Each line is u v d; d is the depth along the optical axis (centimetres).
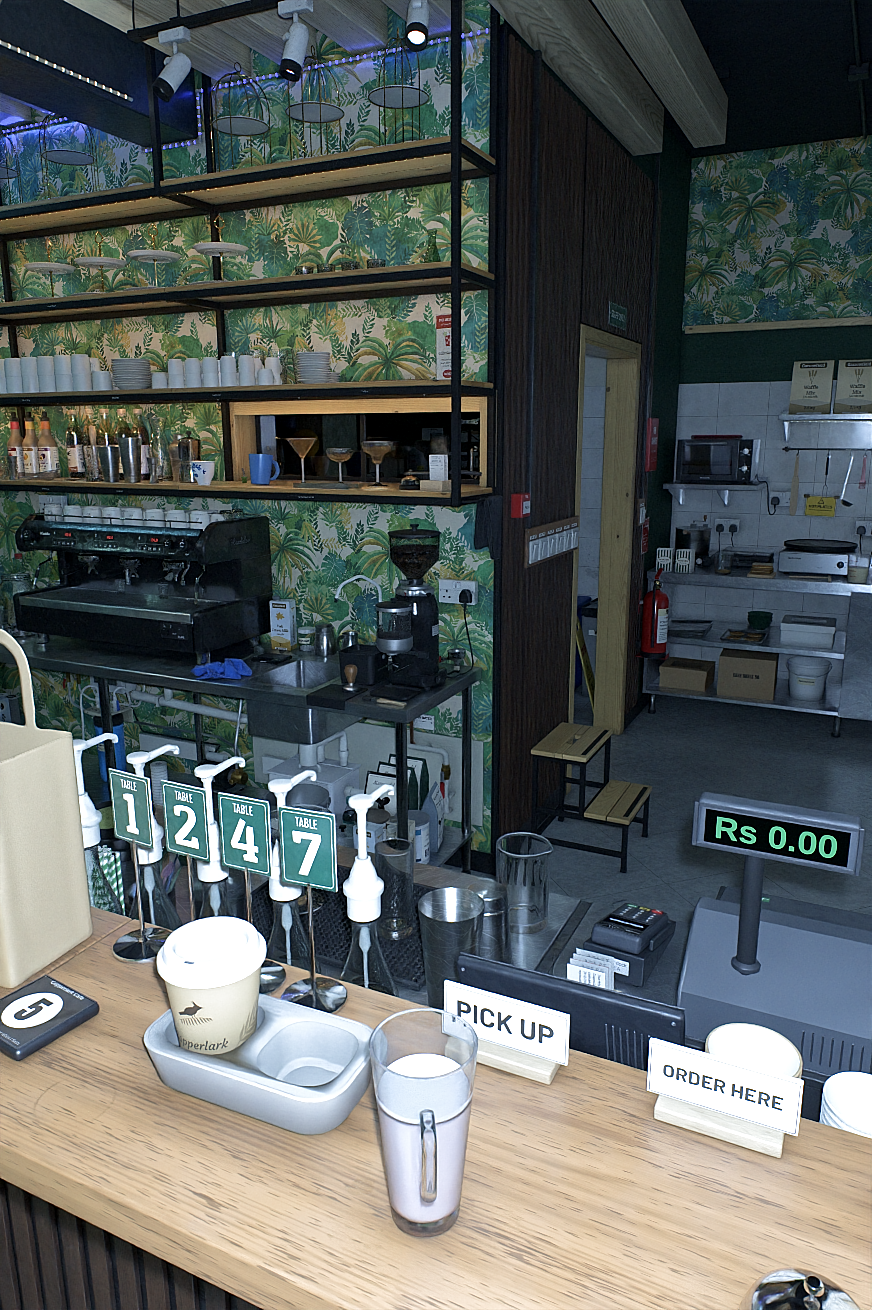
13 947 92.3
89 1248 112.4
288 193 328.6
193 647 336.1
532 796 370.0
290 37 245.7
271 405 355.5
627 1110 76.0
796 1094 70.7
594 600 612.9
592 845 383.5
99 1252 111.6
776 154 523.0
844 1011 99.7
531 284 326.2
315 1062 81.0
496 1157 71.1
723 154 534.8
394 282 307.5
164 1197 67.5
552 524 370.9
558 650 401.4
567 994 95.0
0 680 463.5
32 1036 83.4
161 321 371.3
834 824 96.3
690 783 450.7
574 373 383.2
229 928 81.6
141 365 349.0
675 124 482.6
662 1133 73.4
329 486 315.8
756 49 388.3
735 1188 68.1
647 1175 69.3
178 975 75.1
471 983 100.8
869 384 511.0
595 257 390.6
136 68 314.6
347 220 326.0
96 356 390.2
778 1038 90.9
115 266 362.0
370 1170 69.9
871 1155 71.1
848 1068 99.0
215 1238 64.0
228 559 342.3
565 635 406.0
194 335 365.6
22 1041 82.7
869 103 452.8
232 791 388.8
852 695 503.2
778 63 403.2
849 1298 55.0
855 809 419.0
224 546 339.2
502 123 293.8
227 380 326.3
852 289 520.9
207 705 405.4
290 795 344.3
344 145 320.3
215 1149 72.0
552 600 385.6
